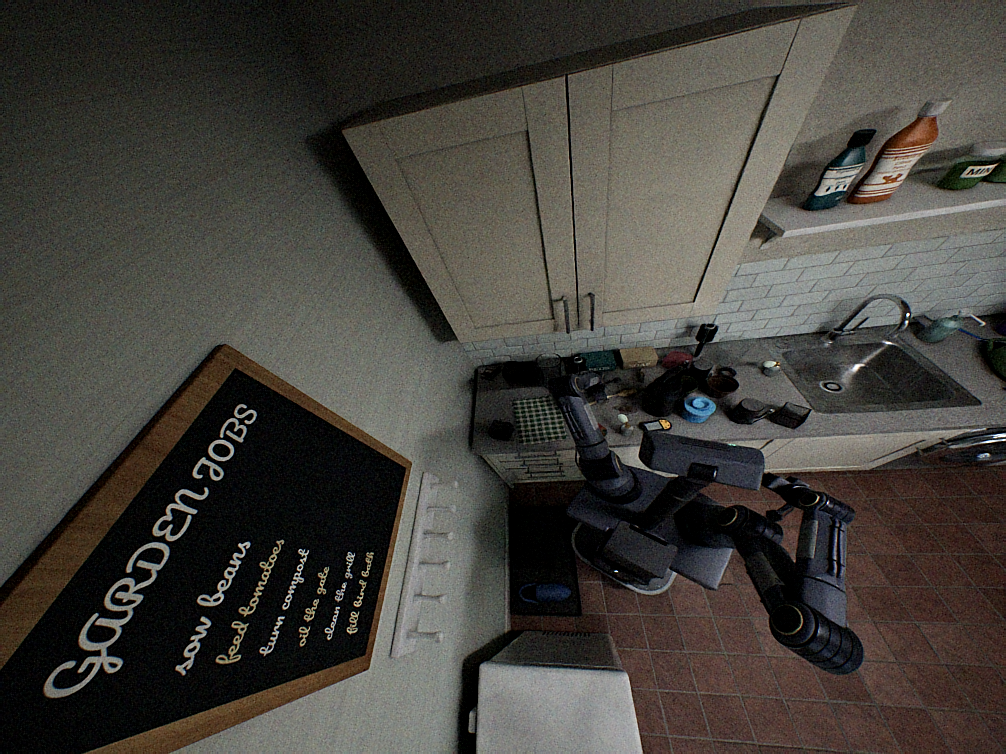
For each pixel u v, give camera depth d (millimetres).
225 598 402
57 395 306
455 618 1088
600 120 601
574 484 2137
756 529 833
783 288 1311
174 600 353
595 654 1151
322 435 601
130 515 328
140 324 376
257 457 470
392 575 780
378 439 809
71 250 330
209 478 404
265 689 432
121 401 350
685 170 680
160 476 357
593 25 695
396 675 737
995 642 1360
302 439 554
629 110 593
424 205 749
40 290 306
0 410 274
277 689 448
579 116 596
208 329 450
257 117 590
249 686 413
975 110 815
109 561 309
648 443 585
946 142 875
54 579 276
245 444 456
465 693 1075
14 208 298
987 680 1299
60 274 320
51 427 300
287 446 523
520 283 946
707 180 696
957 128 848
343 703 579
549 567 1841
